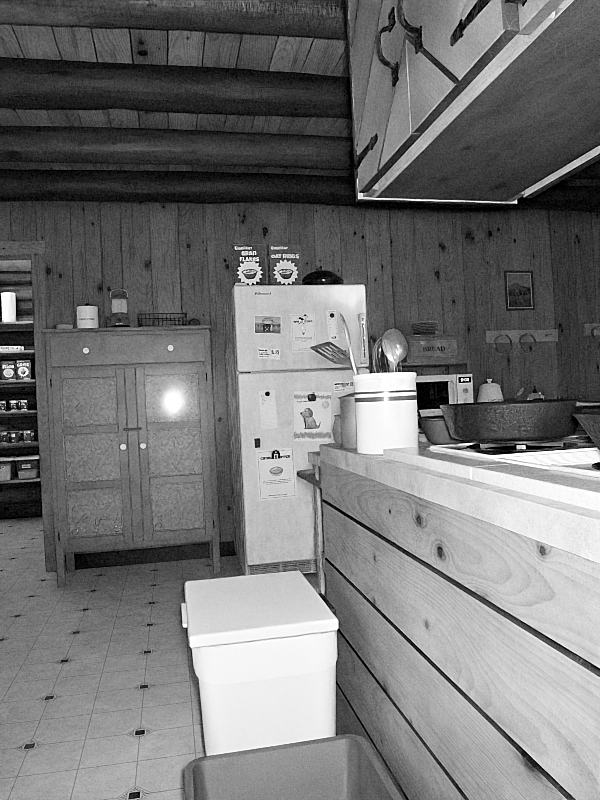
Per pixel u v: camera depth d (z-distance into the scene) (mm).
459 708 872
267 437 3484
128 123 3014
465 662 849
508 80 851
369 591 1272
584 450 1005
